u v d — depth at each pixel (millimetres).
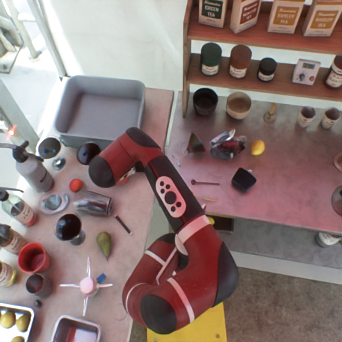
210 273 771
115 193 1466
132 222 1408
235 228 1980
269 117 1609
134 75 1894
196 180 1481
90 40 1729
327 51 1155
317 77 1384
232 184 1468
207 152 1539
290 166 1497
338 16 1106
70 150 1564
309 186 1454
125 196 1459
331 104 1831
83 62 1858
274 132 1573
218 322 1966
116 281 1309
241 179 1433
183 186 865
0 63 2851
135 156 924
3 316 1234
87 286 1203
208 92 1618
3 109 1973
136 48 1724
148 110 1647
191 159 1526
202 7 1162
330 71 1308
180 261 1023
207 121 1610
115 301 1278
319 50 1157
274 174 1482
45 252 1270
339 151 1511
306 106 1542
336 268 1885
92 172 929
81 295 1291
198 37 1198
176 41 1621
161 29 1601
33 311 1226
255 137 1565
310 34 1171
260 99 1884
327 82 1343
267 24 1204
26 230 1407
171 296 741
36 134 2389
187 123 1608
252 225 1985
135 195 1459
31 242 1286
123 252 1356
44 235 1396
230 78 1395
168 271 985
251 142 1554
